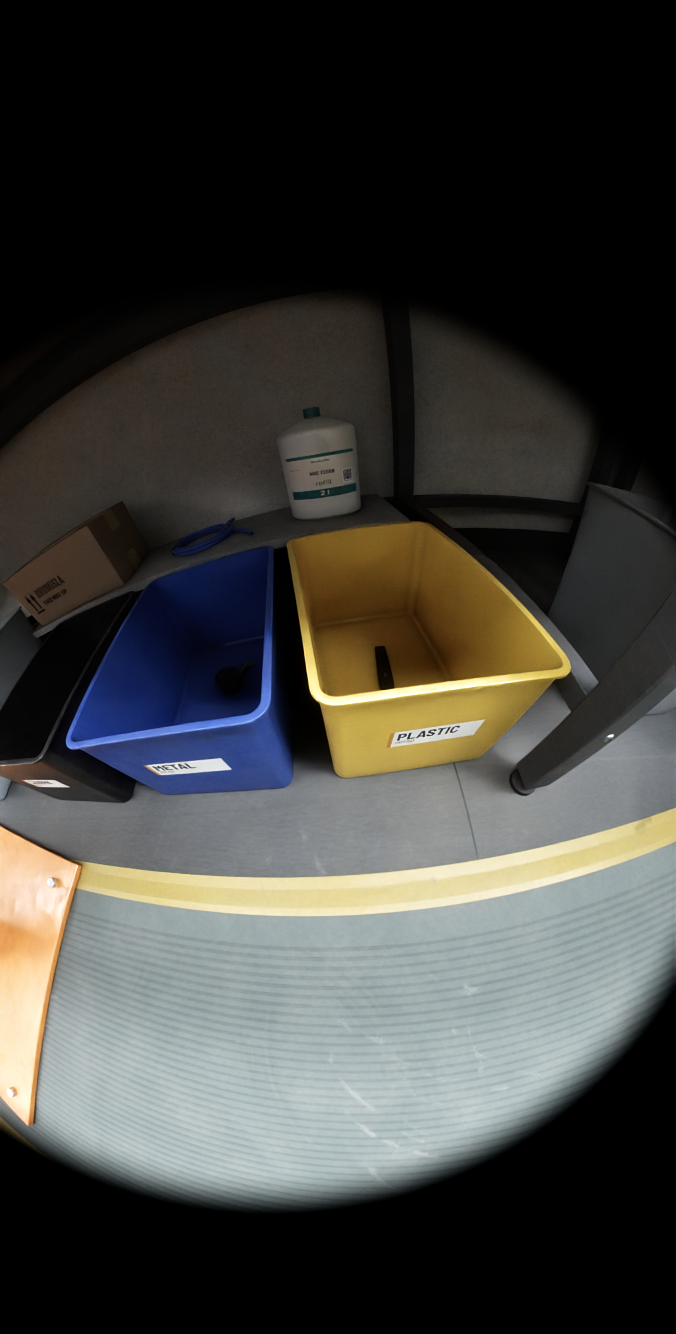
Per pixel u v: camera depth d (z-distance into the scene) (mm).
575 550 284
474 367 240
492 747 350
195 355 279
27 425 324
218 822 403
